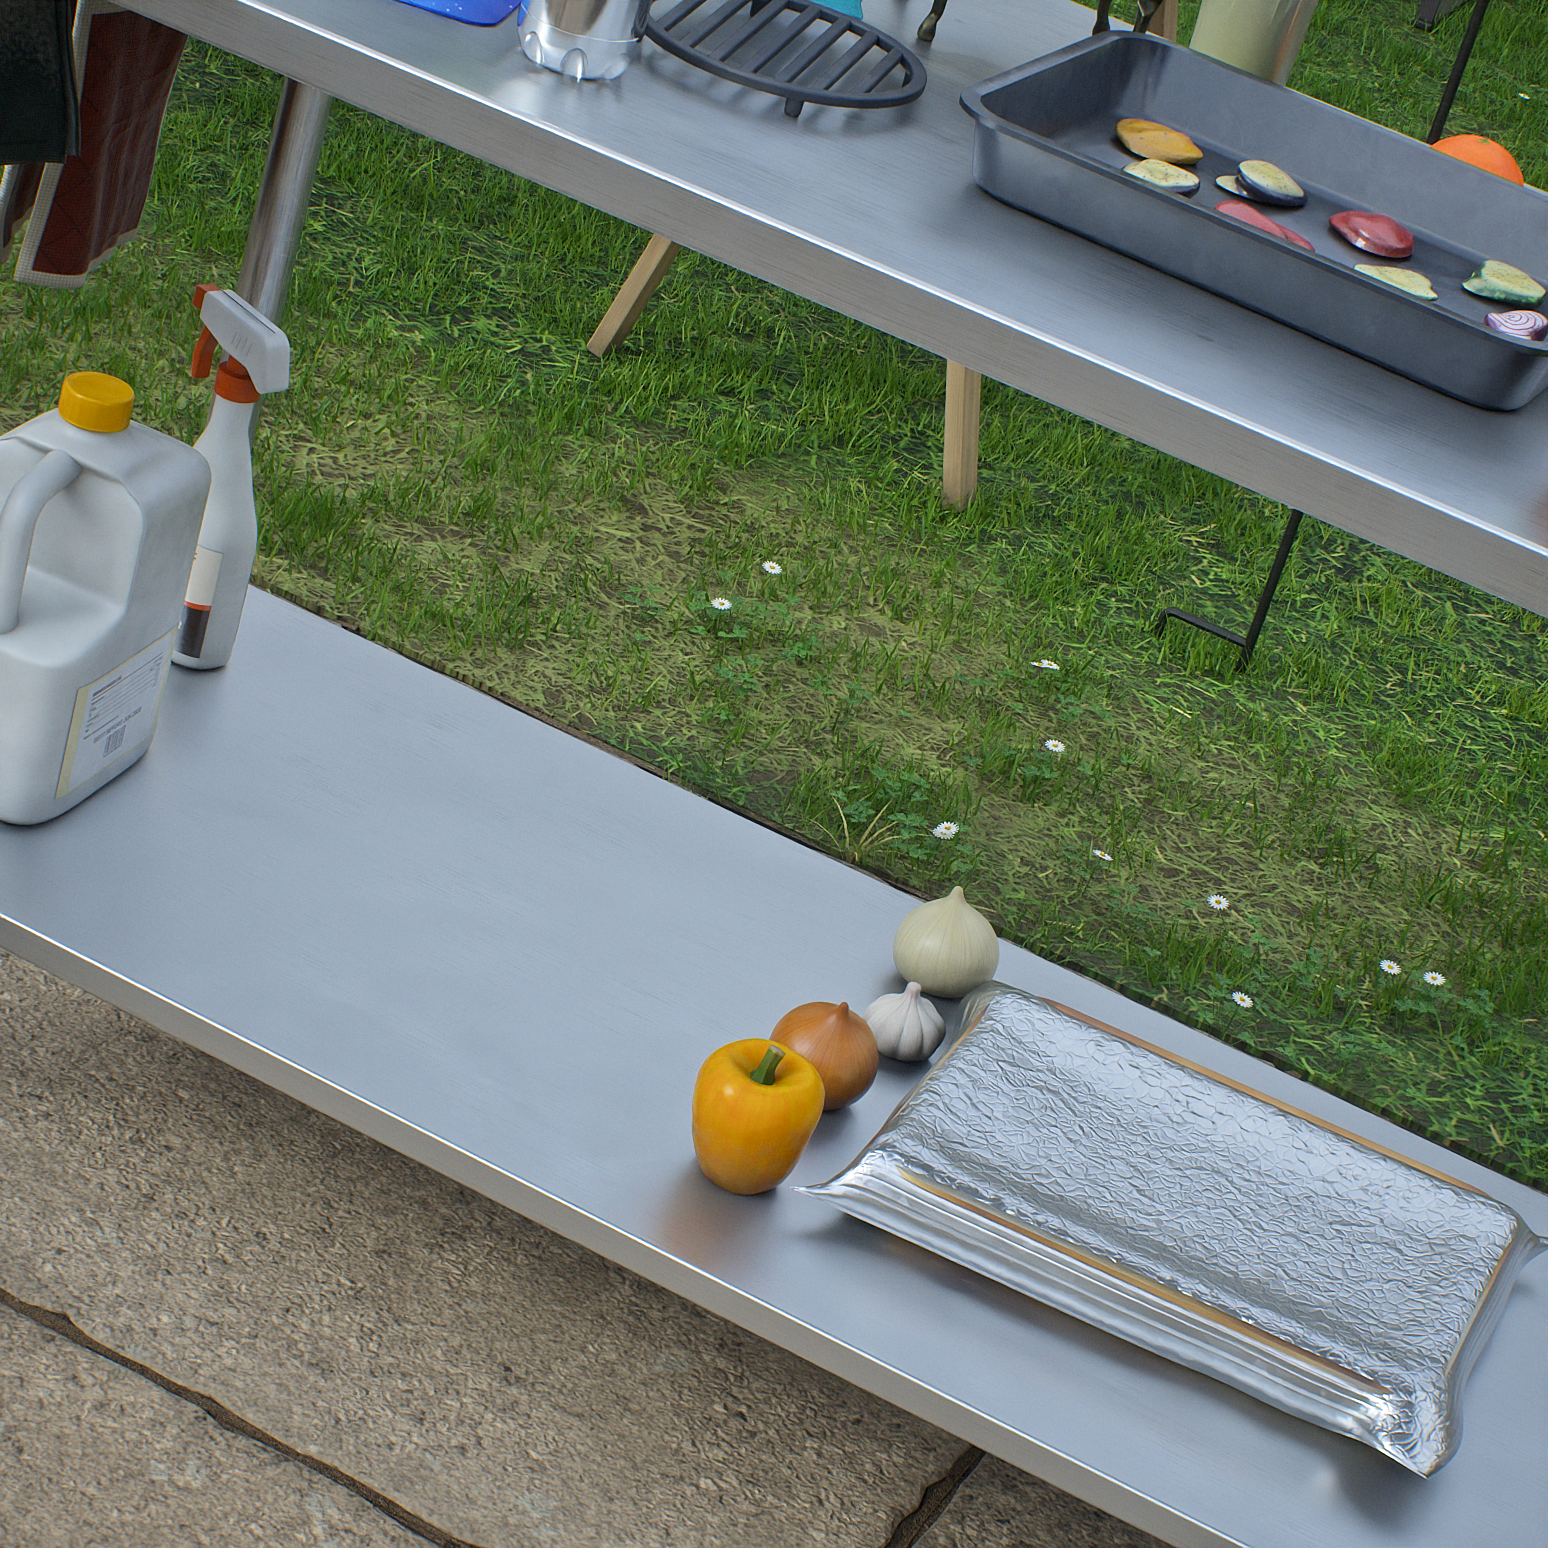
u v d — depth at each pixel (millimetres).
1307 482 2110
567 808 2940
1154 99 2507
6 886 2651
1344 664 4092
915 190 2292
